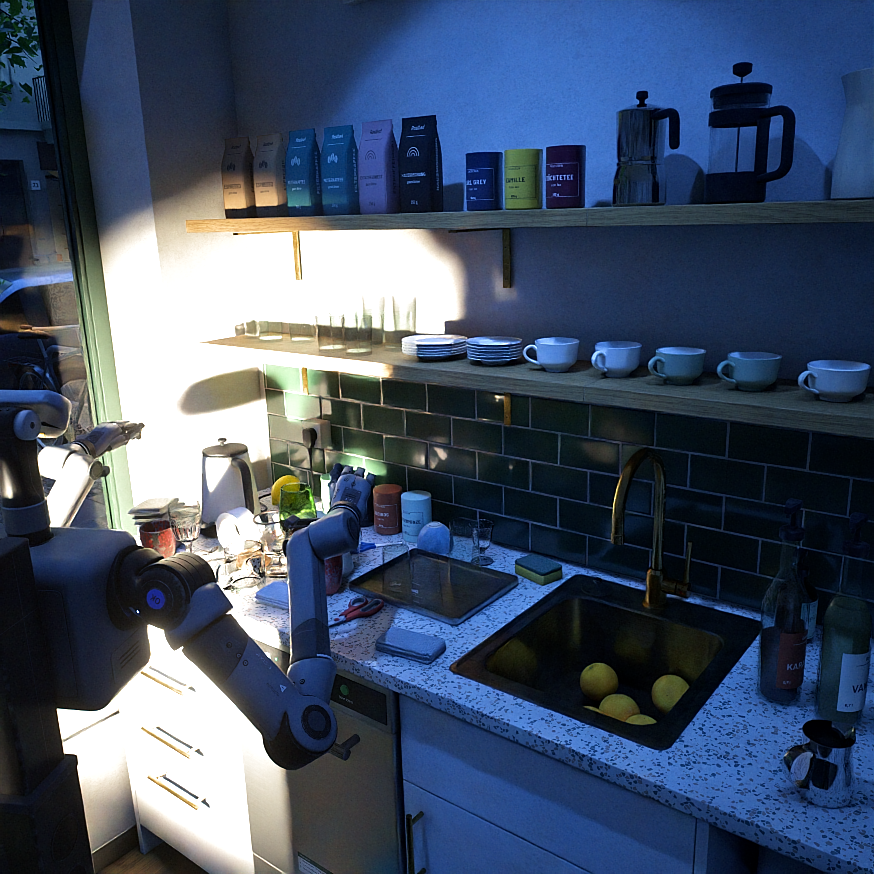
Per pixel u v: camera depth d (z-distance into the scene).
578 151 1.570
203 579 1.268
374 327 2.171
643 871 1.274
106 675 1.241
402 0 1.894
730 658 1.511
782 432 1.581
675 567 1.783
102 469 1.829
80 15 2.150
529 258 1.842
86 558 1.212
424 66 1.897
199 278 2.286
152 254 2.191
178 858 2.329
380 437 2.234
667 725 1.326
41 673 1.173
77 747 2.186
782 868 1.267
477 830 1.481
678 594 1.672
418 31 1.886
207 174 2.261
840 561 1.568
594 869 1.334
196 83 2.196
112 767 2.280
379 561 1.989
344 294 2.210
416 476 2.186
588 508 1.883
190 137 2.204
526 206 1.648
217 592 1.262
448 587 1.838
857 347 1.476
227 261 2.352
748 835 1.126
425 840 1.576
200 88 2.207
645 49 1.586
